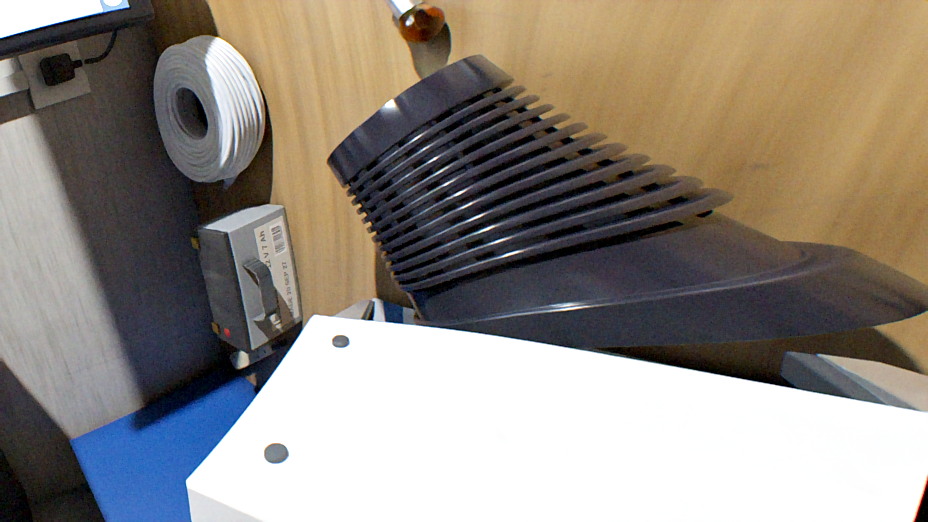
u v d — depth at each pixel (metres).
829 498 0.052
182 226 0.621
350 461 0.069
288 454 0.079
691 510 0.052
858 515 0.051
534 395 0.068
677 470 0.056
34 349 0.604
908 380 0.078
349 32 0.255
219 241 0.411
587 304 0.128
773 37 0.134
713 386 0.066
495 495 0.055
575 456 0.058
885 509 0.051
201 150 0.450
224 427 0.545
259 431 0.090
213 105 0.393
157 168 0.592
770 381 0.158
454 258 0.154
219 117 0.393
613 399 0.066
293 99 0.347
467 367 0.078
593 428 0.062
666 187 0.129
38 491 0.666
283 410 0.093
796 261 0.122
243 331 0.421
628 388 0.067
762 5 0.134
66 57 0.500
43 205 0.564
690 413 0.063
